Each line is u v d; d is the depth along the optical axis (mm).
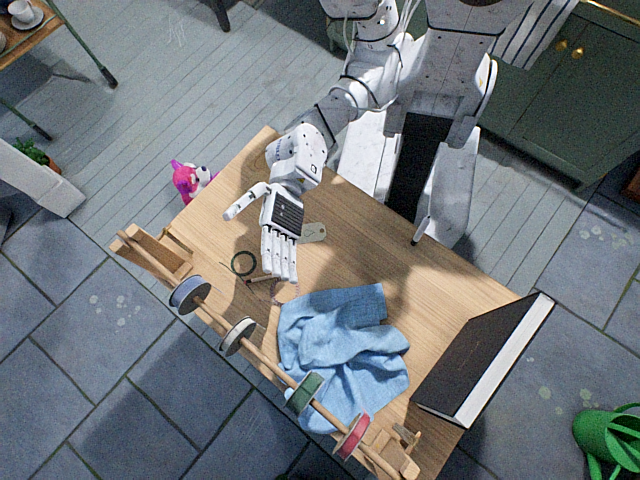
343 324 802
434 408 554
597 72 1275
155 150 1926
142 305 1660
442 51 705
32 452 1485
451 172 1390
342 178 927
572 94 1387
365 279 840
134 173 1885
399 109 893
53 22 1694
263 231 623
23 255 1762
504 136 1737
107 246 1760
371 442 732
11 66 2148
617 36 1154
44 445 1491
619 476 1378
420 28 1588
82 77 2103
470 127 893
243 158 958
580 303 1585
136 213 1810
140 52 2148
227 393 1524
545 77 1395
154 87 2061
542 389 1481
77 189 1835
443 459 718
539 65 1375
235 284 848
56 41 2199
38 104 2052
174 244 887
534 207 1736
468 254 1675
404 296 823
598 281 1613
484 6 597
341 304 820
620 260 1638
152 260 658
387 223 882
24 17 1646
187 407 1513
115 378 1562
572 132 1506
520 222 1714
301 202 695
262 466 1433
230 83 2050
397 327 802
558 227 1699
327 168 938
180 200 1825
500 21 617
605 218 1704
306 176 663
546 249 1668
